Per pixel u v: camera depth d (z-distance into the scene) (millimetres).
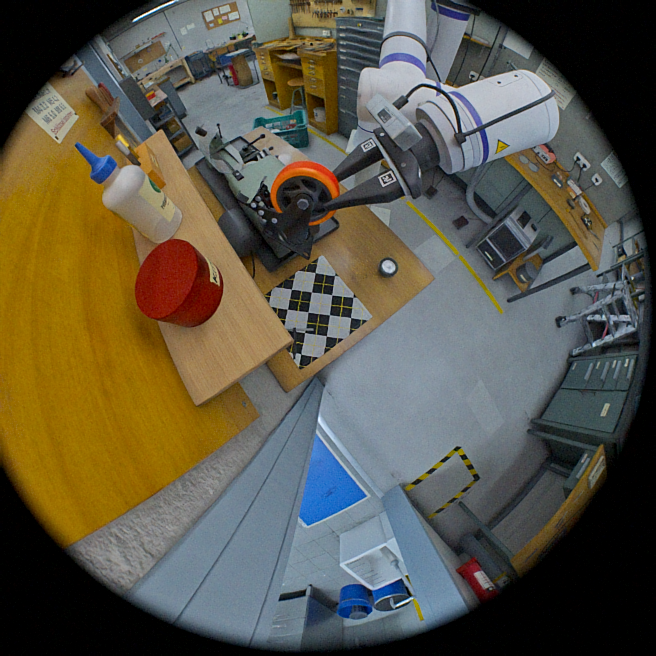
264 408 393
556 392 1108
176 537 79
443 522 1008
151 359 172
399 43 165
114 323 147
